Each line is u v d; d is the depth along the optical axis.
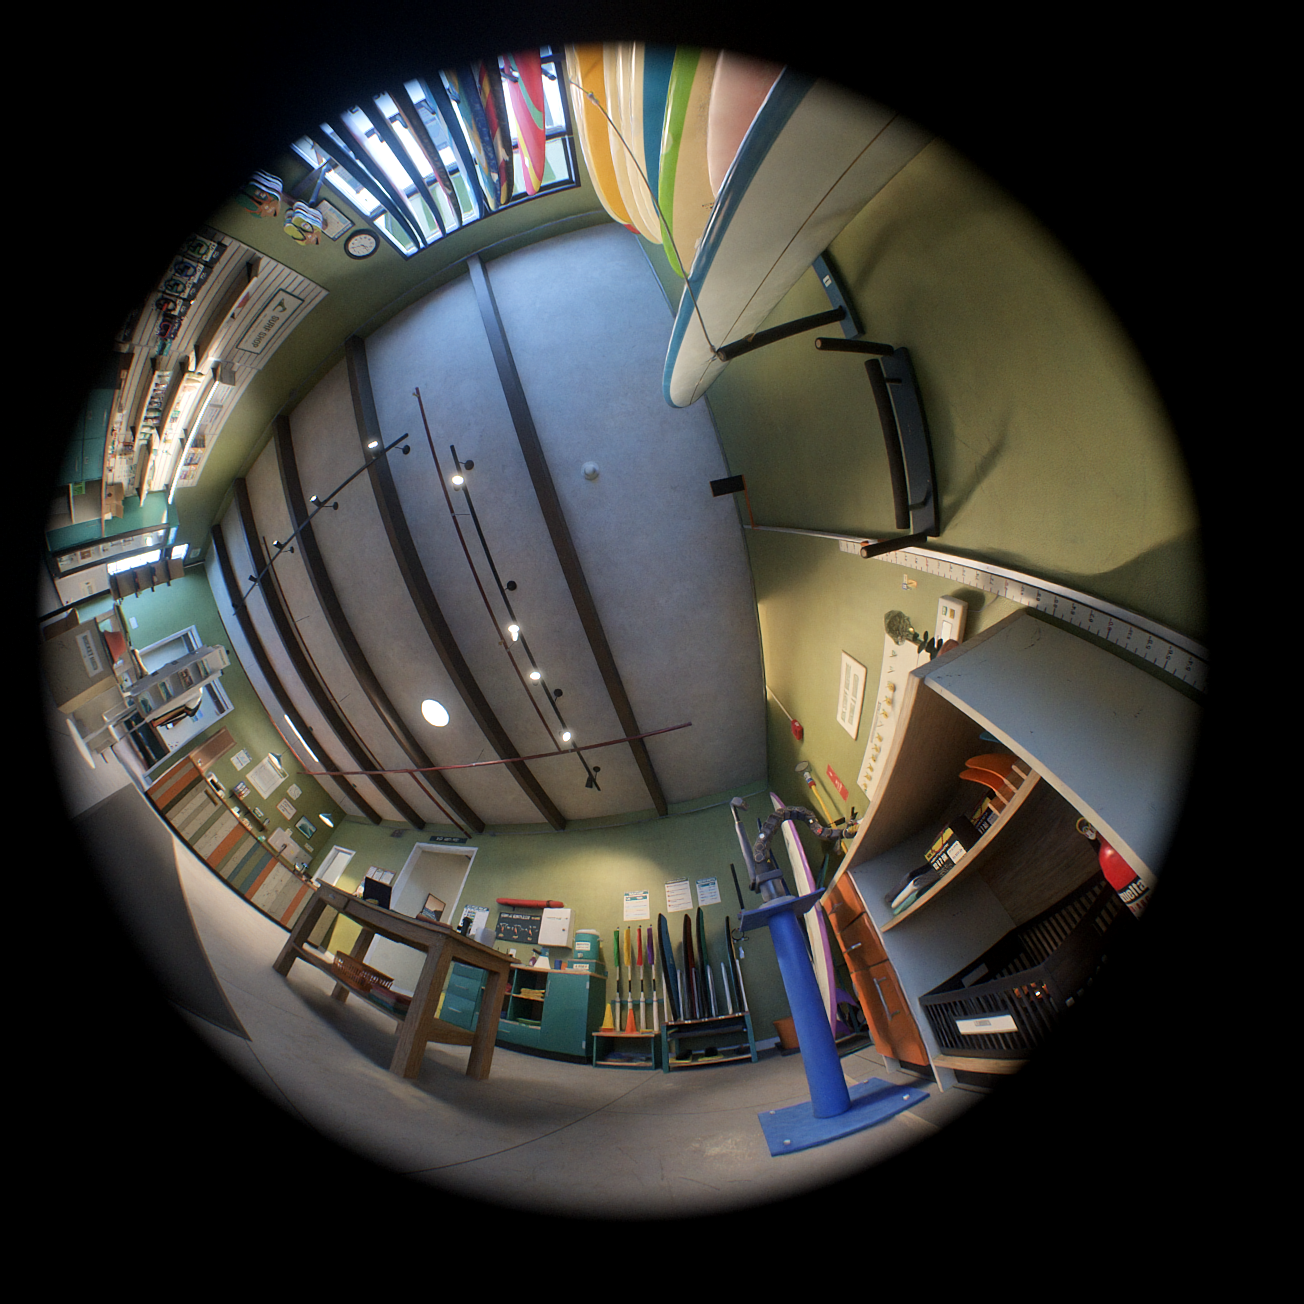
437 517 2.374
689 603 2.692
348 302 0.975
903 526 0.614
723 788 3.656
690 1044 0.987
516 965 1.681
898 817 0.576
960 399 0.320
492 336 1.587
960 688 0.312
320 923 1.832
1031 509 0.253
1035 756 0.142
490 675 2.993
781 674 2.397
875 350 0.425
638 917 2.356
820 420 0.928
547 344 1.806
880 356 0.481
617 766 3.462
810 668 1.808
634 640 2.831
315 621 2.764
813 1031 0.299
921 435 0.488
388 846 3.752
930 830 0.627
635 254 1.398
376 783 3.626
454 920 2.467
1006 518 0.333
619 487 2.318
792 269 0.410
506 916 2.533
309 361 1.273
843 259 0.328
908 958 0.311
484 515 2.387
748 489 1.966
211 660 0.967
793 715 2.286
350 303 1.000
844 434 0.834
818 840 1.960
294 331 0.831
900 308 0.307
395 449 2.088
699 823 3.329
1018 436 0.215
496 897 2.819
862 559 1.022
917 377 0.407
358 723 3.392
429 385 1.873
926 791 0.538
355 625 2.785
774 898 0.833
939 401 0.385
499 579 2.377
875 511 0.847
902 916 0.370
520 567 2.571
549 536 2.471
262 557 2.338
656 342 1.810
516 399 1.833
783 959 0.593
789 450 1.262
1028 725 0.178
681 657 2.896
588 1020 1.175
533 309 1.645
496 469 2.237
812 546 1.403
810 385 0.867
